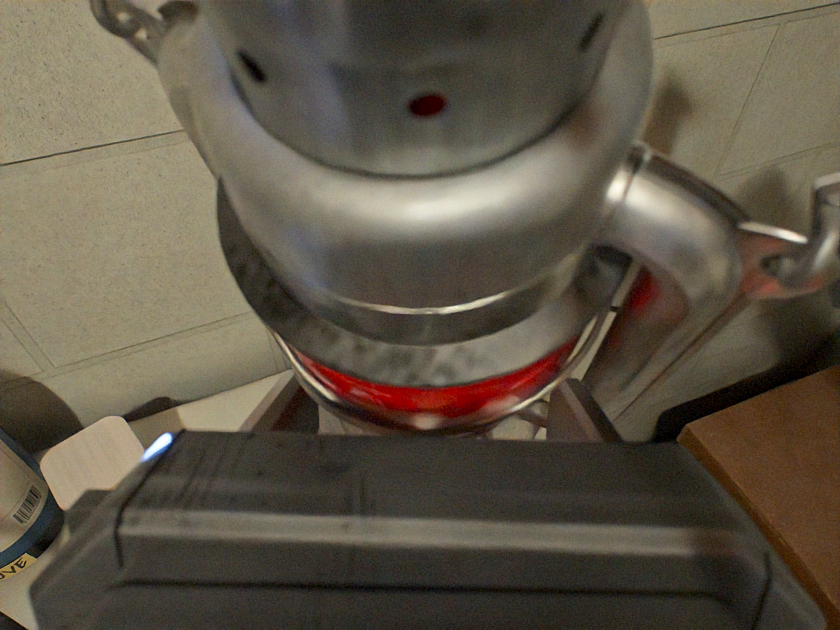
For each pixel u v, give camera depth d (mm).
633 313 113
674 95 616
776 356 1350
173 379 596
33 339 495
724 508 82
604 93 68
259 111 67
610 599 69
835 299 122
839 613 838
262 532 78
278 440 97
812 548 893
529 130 64
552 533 77
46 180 411
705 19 562
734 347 1198
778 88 680
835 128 790
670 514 80
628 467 91
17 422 550
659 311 101
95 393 565
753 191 813
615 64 70
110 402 582
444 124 57
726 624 66
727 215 80
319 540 78
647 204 81
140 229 467
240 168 70
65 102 383
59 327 498
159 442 97
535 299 92
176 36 99
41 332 494
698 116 655
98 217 445
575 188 68
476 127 59
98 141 408
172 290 520
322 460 91
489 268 74
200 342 577
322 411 287
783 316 1193
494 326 95
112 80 385
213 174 138
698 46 582
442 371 97
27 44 353
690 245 82
